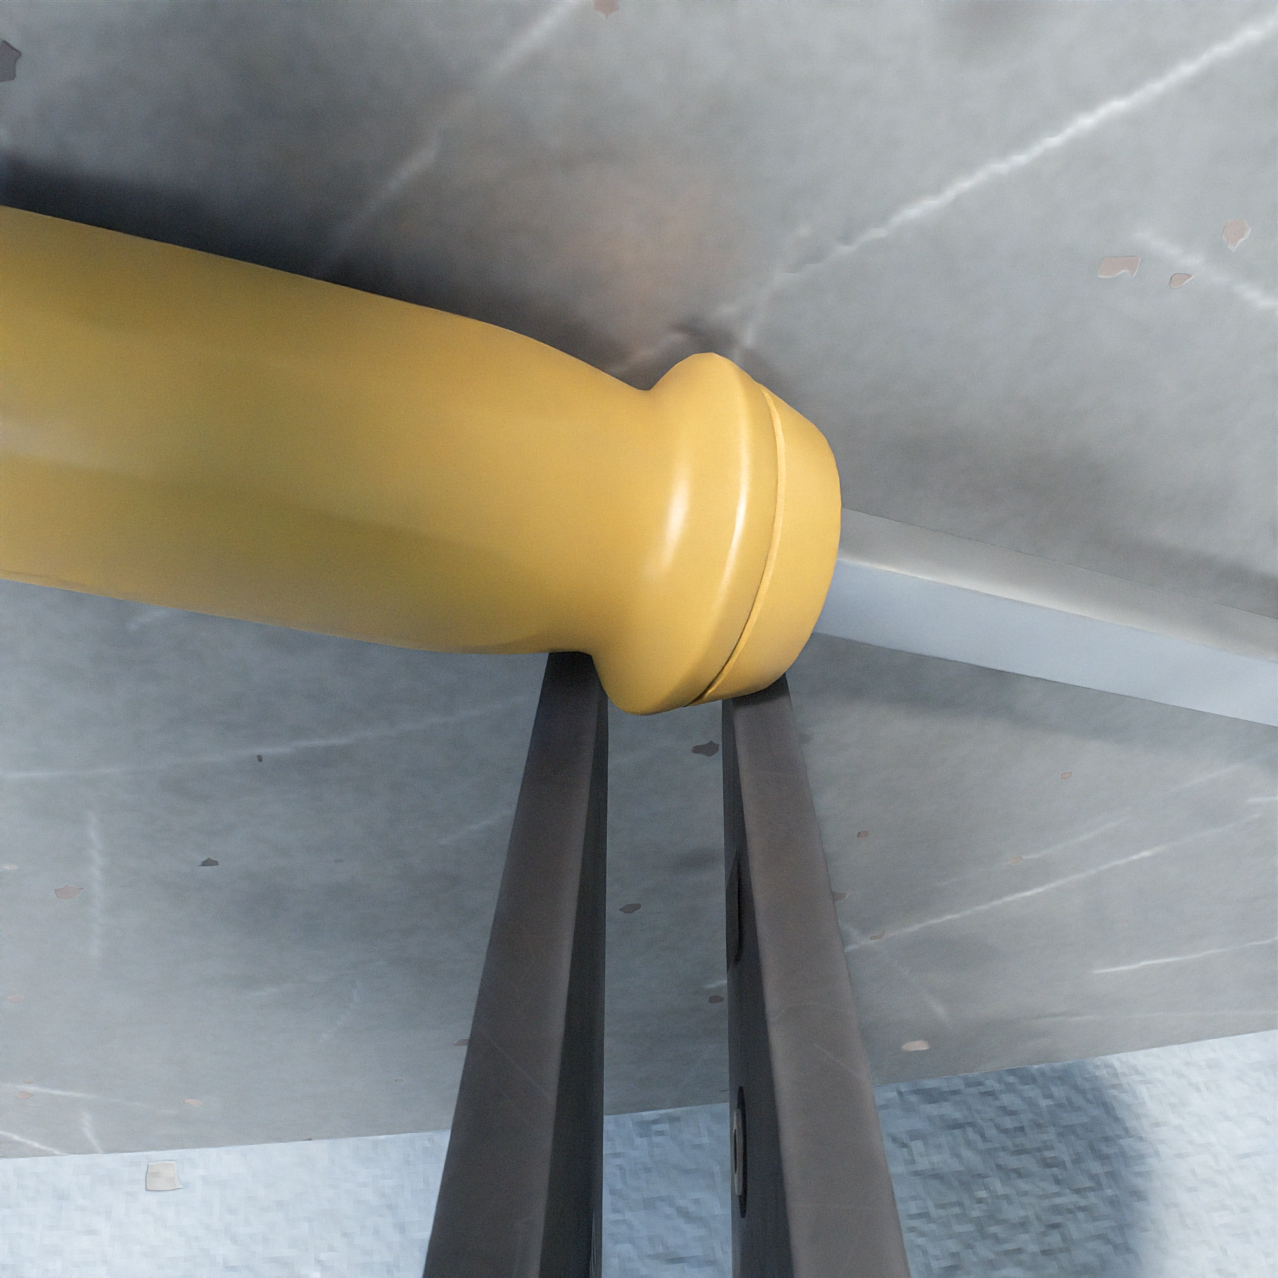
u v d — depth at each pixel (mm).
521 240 87
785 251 90
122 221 81
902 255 92
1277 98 86
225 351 69
